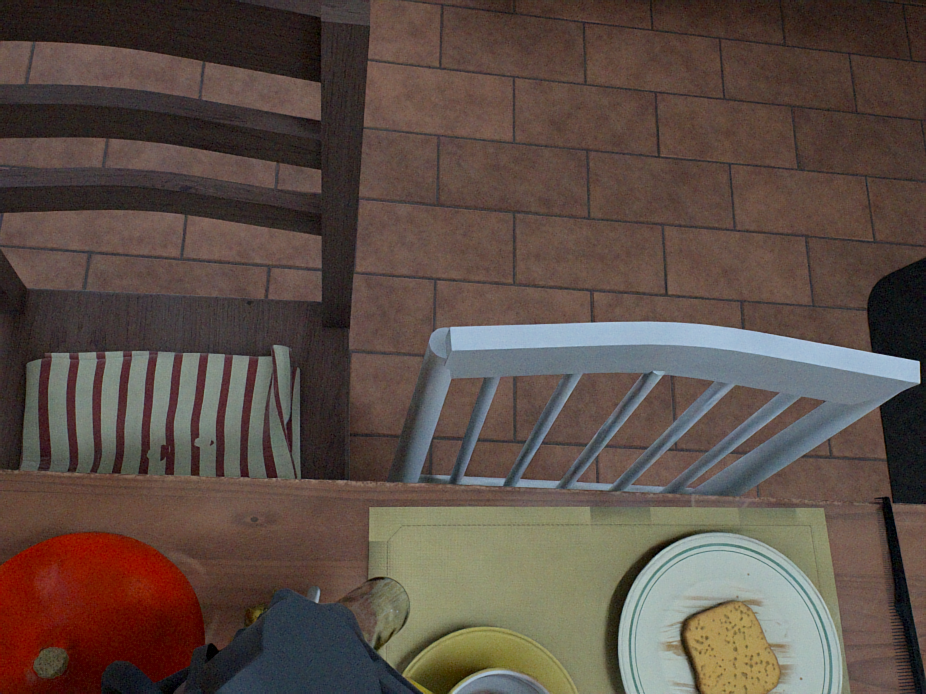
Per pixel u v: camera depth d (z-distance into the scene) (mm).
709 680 687
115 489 677
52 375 965
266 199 818
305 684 293
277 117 722
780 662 709
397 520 701
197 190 809
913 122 1875
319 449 1006
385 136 1657
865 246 1762
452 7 1768
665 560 710
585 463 903
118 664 285
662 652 696
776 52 1870
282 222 848
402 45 1722
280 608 310
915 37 1946
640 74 1796
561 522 723
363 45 621
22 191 791
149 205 836
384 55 1709
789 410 1626
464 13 1768
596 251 1659
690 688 691
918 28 1955
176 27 627
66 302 1009
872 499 1601
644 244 1681
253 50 644
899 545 771
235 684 273
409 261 1589
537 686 610
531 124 1718
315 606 327
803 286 1710
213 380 998
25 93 692
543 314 1602
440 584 692
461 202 1643
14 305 972
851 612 746
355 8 608
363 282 1562
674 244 1691
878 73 1899
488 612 692
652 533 732
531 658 670
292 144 734
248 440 967
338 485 706
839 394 723
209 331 1026
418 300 1569
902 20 1955
